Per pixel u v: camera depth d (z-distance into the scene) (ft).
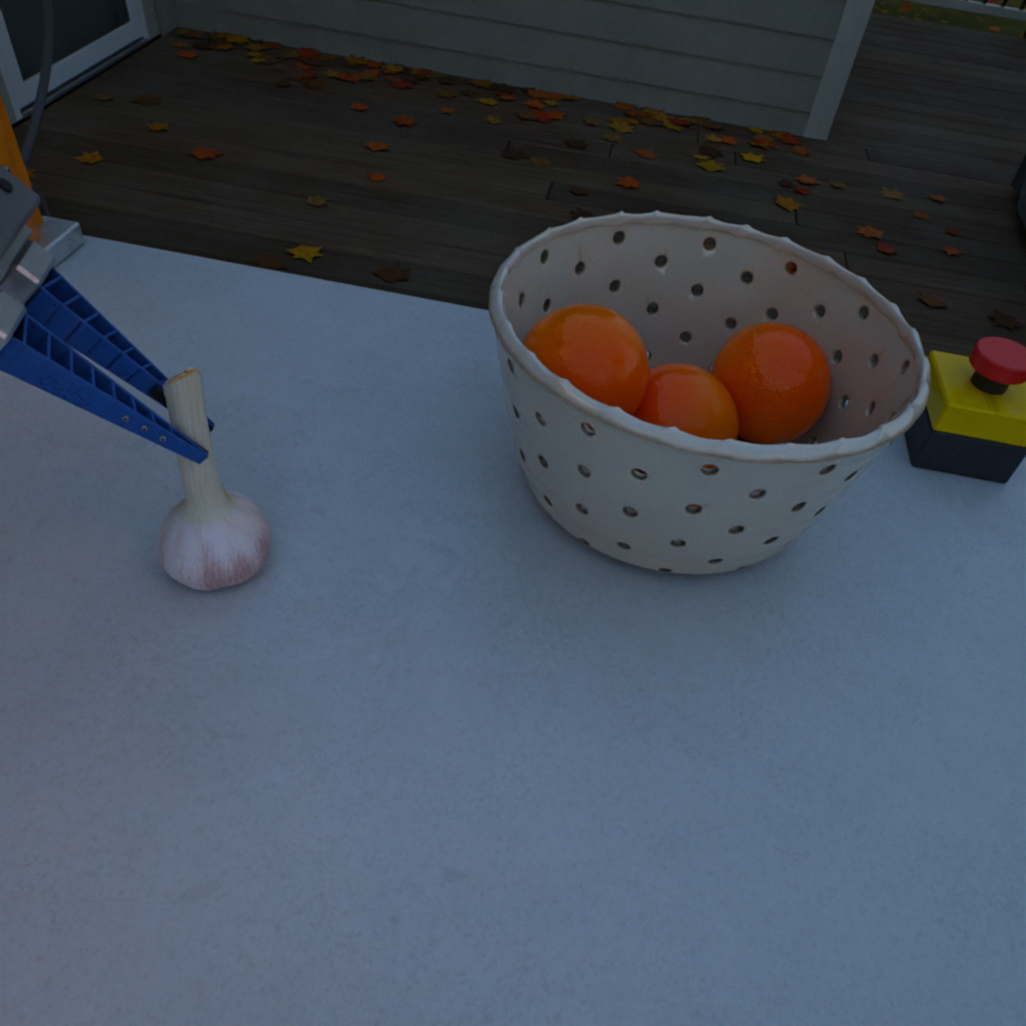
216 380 1.853
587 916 1.148
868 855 1.255
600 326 1.450
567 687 1.401
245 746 1.264
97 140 8.750
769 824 1.272
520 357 1.337
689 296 1.840
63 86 9.387
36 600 1.402
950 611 1.619
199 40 11.077
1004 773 1.381
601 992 1.084
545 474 1.491
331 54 11.233
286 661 1.374
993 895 1.234
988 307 8.413
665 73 10.848
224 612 1.428
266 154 8.965
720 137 10.775
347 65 10.994
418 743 1.299
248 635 1.401
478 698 1.367
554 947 1.116
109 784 1.200
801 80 10.676
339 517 1.610
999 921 1.208
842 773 1.347
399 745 1.293
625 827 1.243
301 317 2.057
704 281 1.818
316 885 1.136
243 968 1.057
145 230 7.621
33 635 1.355
